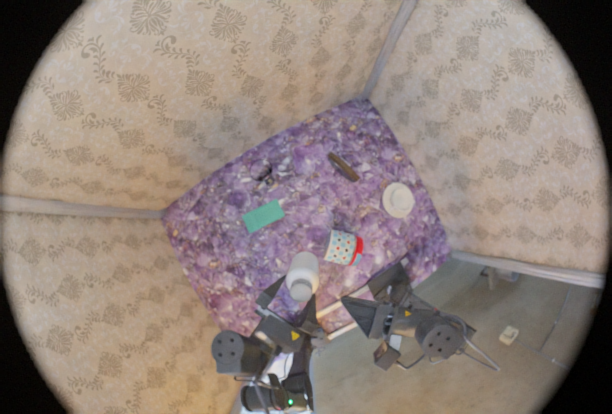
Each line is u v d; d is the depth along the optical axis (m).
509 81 0.182
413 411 0.376
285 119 0.749
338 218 0.819
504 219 0.413
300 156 0.828
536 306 0.316
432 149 0.644
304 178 0.824
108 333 0.263
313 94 0.659
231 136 0.653
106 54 0.108
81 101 0.134
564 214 0.150
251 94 0.495
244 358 0.216
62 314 0.138
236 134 0.660
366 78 0.685
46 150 0.108
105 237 0.423
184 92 0.339
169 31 0.167
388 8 0.286
